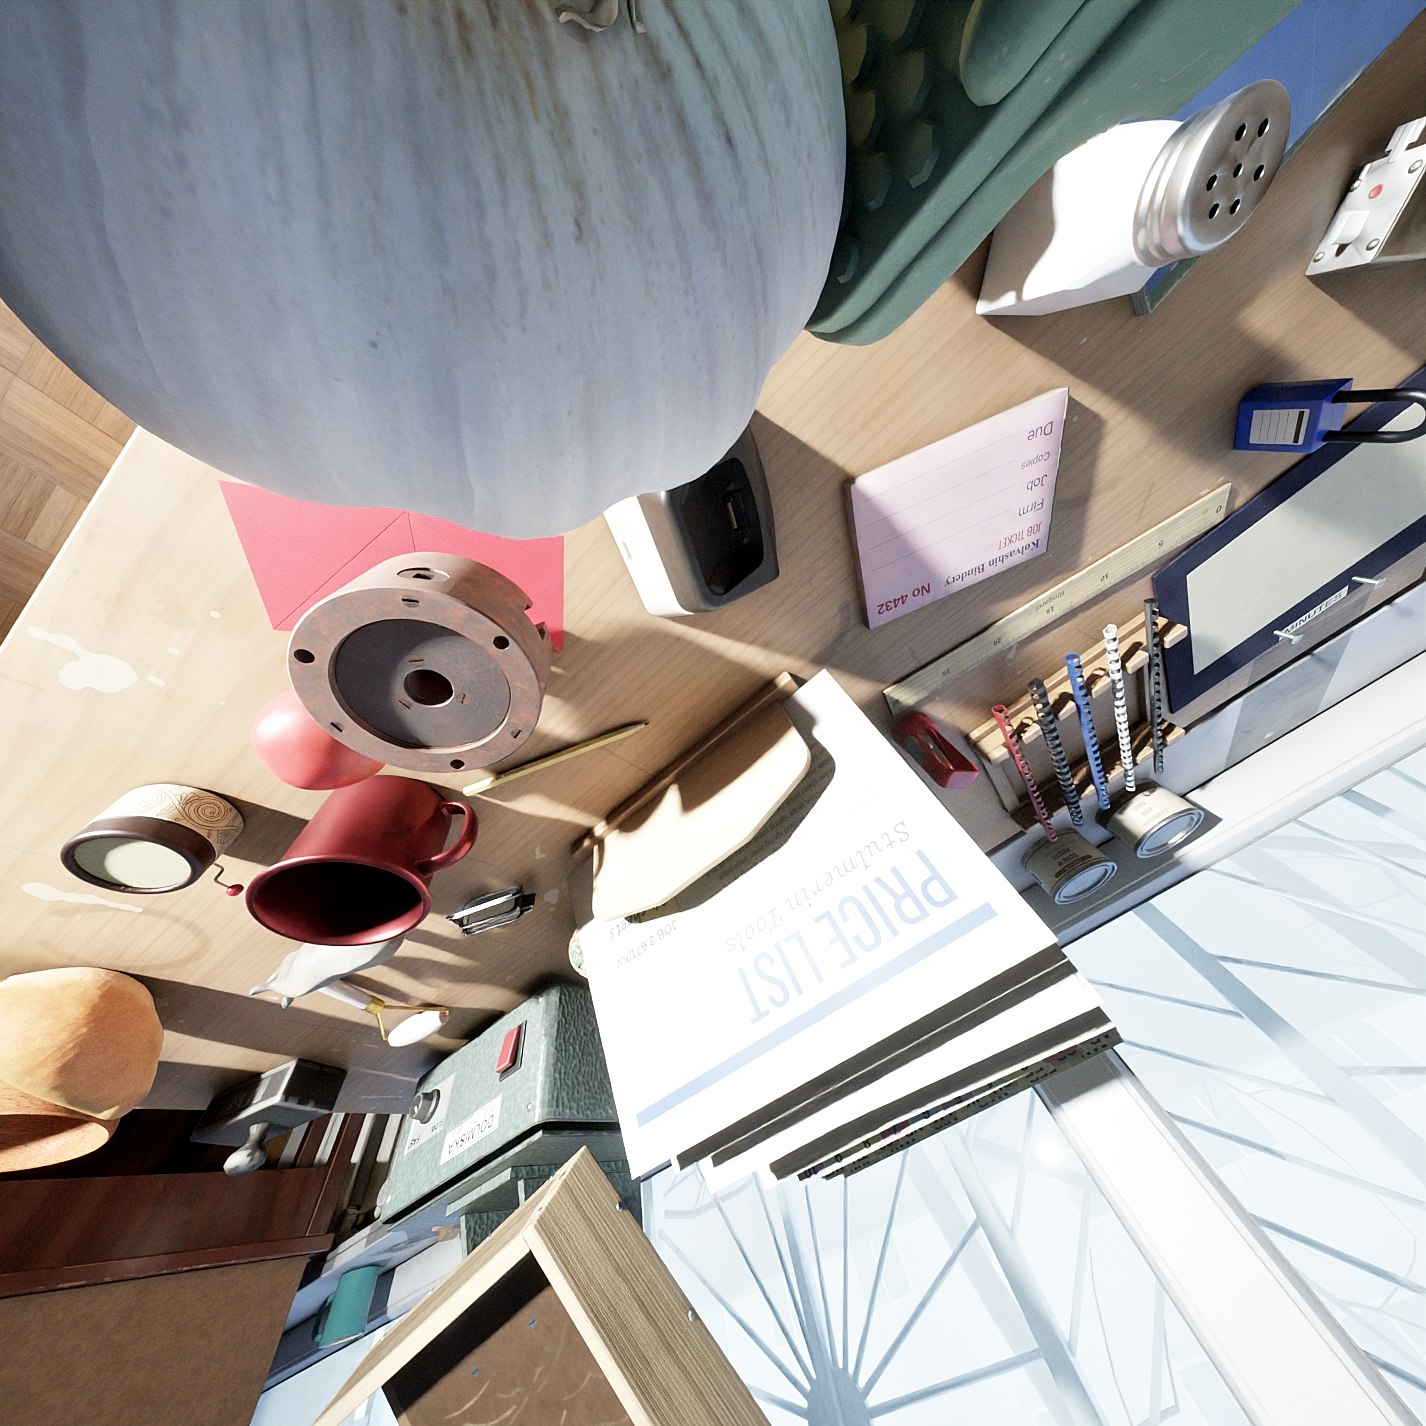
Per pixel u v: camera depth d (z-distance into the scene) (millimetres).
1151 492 327
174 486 196
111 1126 369
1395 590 477
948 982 225
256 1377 800
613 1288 315
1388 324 297
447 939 417
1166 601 393
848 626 328
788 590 299
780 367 226
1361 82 219
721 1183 309
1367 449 350
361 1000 416
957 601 339
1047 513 305
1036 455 279
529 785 338
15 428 630
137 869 256
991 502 289
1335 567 424
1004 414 262
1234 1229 430
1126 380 274
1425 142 241
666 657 305
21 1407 649
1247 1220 438
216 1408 756
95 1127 389
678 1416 289
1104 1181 496
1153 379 278
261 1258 875
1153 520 342
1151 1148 486
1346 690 579
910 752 385
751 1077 256
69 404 630
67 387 621
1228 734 568
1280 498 357
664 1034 292
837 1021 244
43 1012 302
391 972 424
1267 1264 413
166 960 348
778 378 229
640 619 285
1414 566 460
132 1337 739
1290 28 190
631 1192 481
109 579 209
